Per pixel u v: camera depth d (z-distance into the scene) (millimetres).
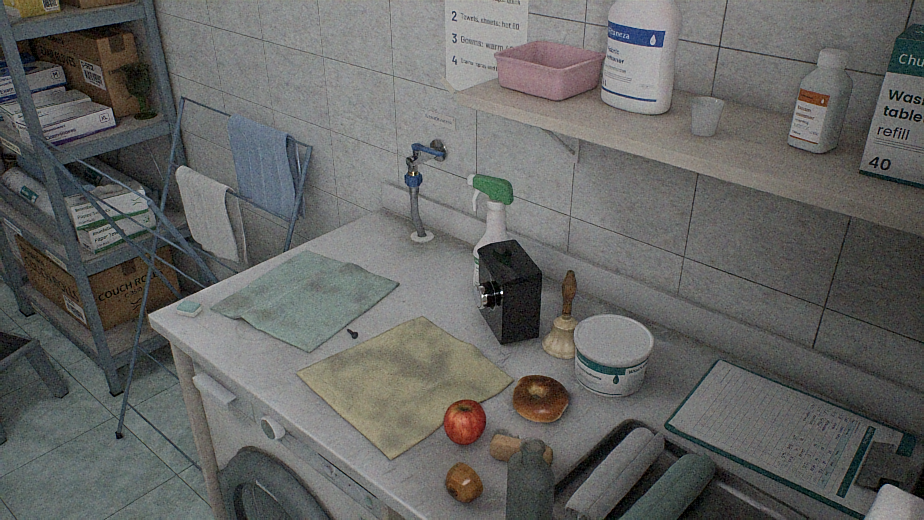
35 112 2124
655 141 1038
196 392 1615
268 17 1925
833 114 967
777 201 1201
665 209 1347
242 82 2126
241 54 2074
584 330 1282
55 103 2405
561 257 1543
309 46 1857
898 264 1113
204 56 2210
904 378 1173
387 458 1138
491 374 1303
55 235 2513
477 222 1672
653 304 1430
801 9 1067
